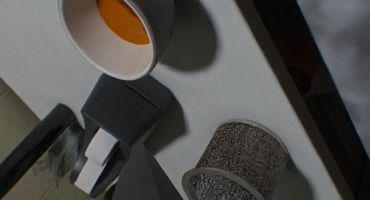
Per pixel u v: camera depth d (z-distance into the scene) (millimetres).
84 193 576
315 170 339
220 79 317
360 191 1331
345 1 258
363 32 267
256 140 321
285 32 702
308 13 276
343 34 275
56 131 446
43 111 500
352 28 269
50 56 406
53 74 428
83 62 387
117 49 288
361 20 262
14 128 513
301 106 315
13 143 510
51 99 468
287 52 850
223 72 310
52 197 540
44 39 390
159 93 346
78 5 267
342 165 1247
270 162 318
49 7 353
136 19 273
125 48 288
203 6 275
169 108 374
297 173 353
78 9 269
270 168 316
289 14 733
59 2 253
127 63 282
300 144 326
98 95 328
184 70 329
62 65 408
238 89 315
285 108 306
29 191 518
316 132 329
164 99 346
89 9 276
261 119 327
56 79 432
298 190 370
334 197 353
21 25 392
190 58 316
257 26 280
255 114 326
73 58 390
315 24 279
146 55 275
